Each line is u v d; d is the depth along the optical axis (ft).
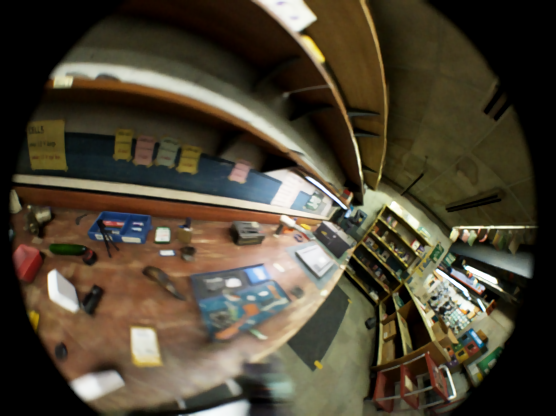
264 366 0.175
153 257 0.791
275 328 0.886
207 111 0.479
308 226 4.523
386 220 5.691
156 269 0.681
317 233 3.839
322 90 0.819
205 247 1.429
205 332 0.556
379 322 3.071
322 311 3.671
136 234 0.772
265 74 0.788
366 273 6.753
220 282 1.068
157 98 0.220
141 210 0.976
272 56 0.468
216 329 0.604
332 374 1.056
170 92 0.237
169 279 0.759
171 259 0.950
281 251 2.288
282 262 2.006
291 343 2.117
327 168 3.181
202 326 0.591
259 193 2.366
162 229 1.131
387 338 1.766
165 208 1.267
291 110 1.491
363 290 6.210
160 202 1.165
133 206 0.850
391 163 4.232
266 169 1.915
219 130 1.199
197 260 1.184
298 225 4.053
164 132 0.748
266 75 0.754
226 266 1.372
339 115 1.157
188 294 0.778
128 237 0.607
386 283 5.070
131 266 0.511
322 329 2.813
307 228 4.225
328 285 1.929
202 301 0.782
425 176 2.277
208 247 1.462
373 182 5.668
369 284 6.323
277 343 0.719
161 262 0.828
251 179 2.053
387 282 5.031
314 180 1.822
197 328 0.548
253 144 1.565
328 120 1.471
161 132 0.720
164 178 1.094
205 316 0.668
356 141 3.209
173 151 0.977
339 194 2.799
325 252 3.218
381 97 0.871
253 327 0.816
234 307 0.902
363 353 1.649
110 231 0.452
